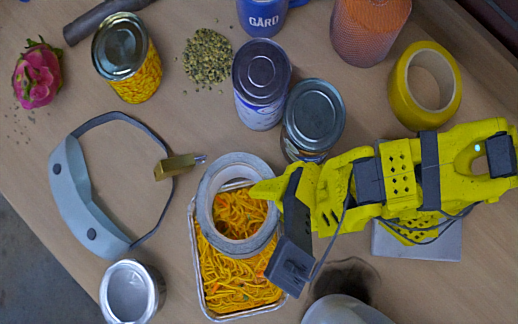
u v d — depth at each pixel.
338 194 0.382
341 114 0.476
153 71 0.555
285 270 0.355
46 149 0.586
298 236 0.369
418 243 0.520
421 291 0.549
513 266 0.552
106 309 0.464
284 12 0.560
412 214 0.418
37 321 1.412
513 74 0.526
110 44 0.521
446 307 0.545
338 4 0.526
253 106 0.490
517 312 0.541
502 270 0.551
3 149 0.587
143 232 0.566
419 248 0.543
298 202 0.399
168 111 0.593
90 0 0.624
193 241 0.526
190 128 0.588
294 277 0.359
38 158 0.584
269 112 0.511
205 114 0.591
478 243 0.558
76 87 0.601
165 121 0.590
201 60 0.586
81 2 0.623
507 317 0.540
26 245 1.457
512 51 0.542
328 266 0.557
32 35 0.616
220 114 0.591
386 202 0.371
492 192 0.332
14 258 1.449
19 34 0.617
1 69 0.608
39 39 0.615
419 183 0.347
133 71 0.514
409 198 0.341
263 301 0.519
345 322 0.361
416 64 0.595
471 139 0.343
